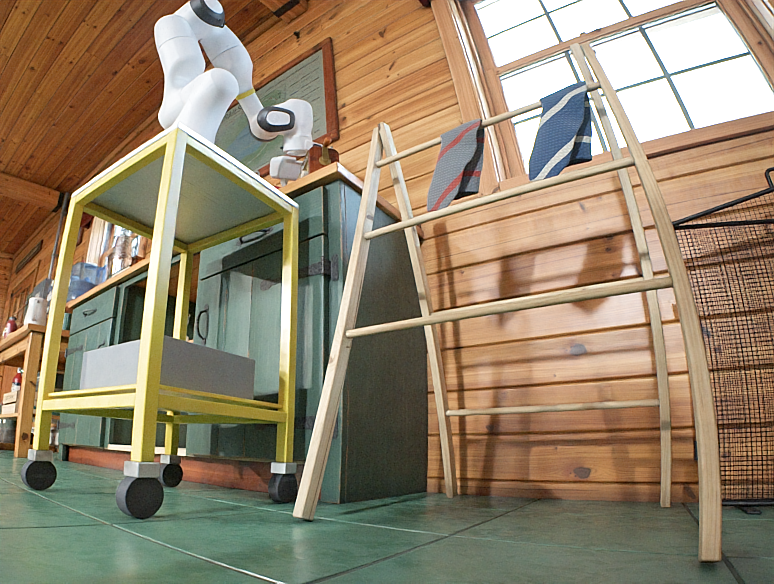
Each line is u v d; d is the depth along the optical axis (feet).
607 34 3.048
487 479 3.425
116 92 8.764
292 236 3.150
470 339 3.705
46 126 9.833
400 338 3.651
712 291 2.315
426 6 4.294
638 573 0.992
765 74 2.057
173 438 3.663
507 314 3.480
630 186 2.037
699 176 2.361
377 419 3.278
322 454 2.239
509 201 3.535
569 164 2.095
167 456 3.610
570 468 2.946
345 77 5.213
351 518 2.263
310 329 3.195
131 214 3.395
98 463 5.787
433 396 3.896
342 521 2.185
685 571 0.939
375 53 4.869
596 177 2.964
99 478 4.020
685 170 2.436
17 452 6.494
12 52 7.287
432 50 4.234
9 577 0.978
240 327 3.768
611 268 2.871
